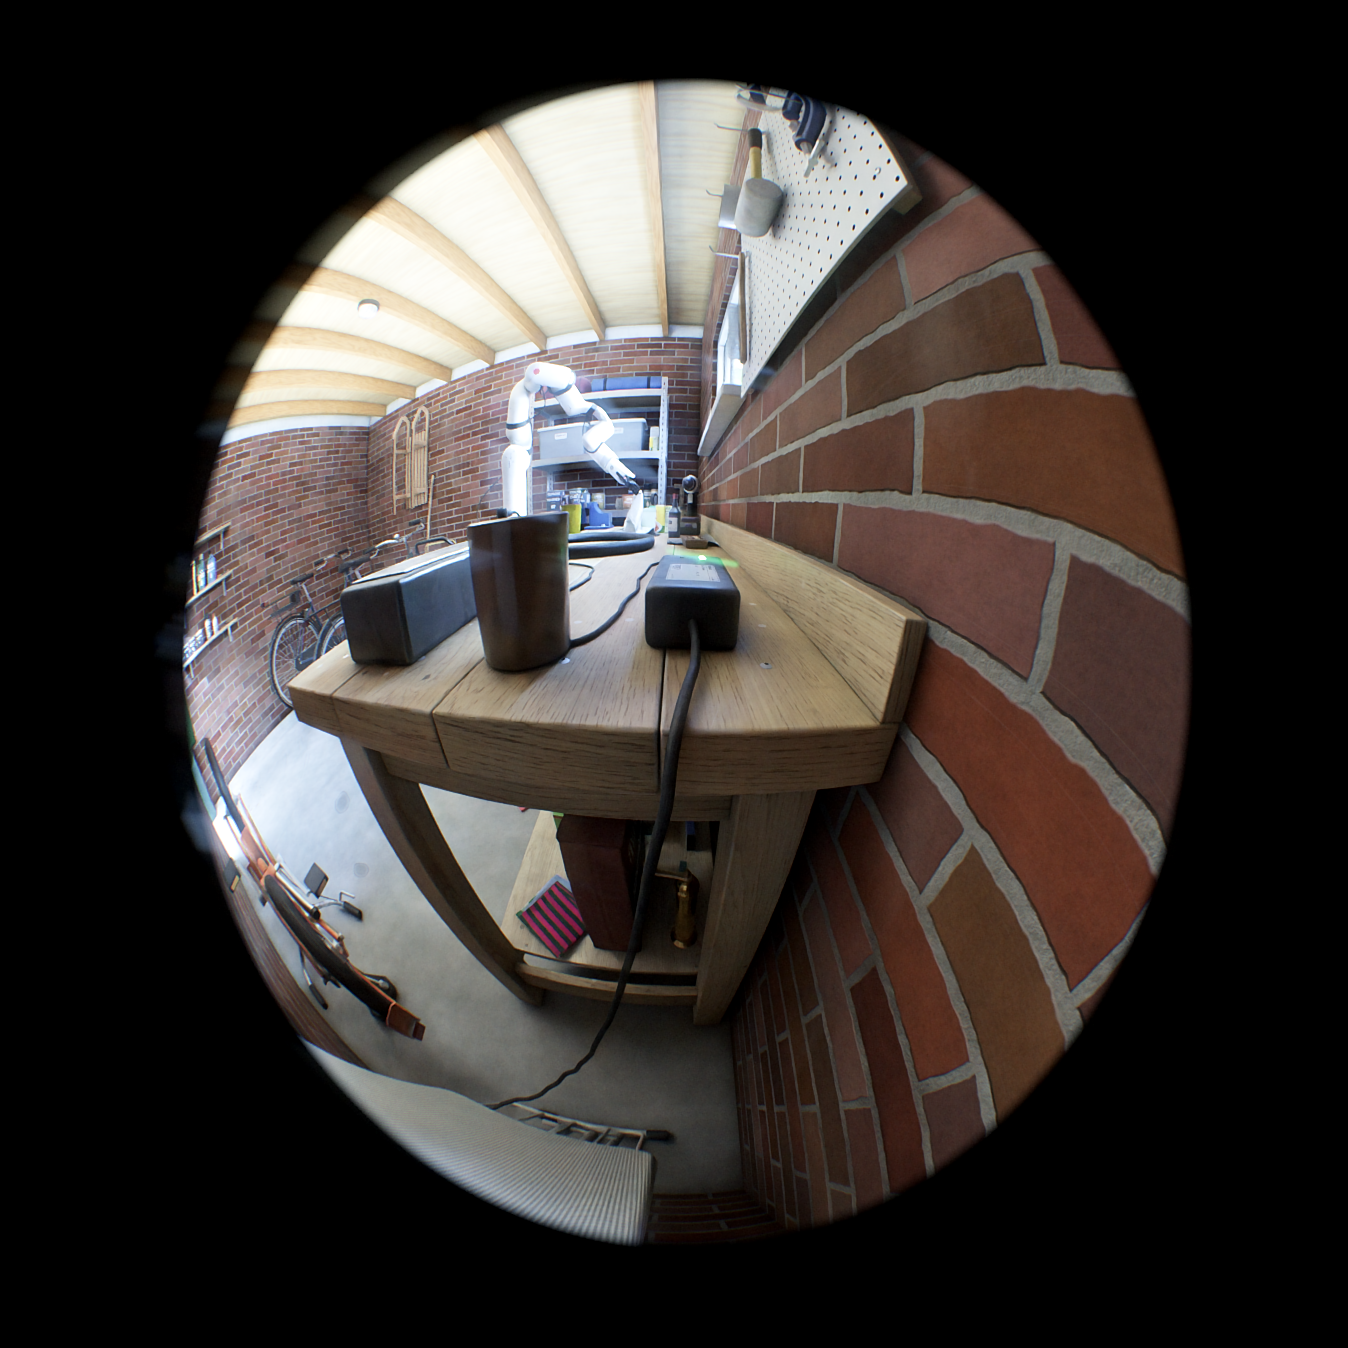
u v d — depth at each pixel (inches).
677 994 19.62
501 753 6.92
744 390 20.91
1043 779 2.65
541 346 70.90
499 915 30.02
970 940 3.28
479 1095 9.73
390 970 16.79
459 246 19.43
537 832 32.23
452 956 22.95
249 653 26.54
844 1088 4.63
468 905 15.43
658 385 71.21
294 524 42.80
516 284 40.76
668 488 94.62
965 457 4.17
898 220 2.36
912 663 6.38
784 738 6.92
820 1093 5.61
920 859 5.58
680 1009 23.88
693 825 32.83
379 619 7.63
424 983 18.15
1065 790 2.12
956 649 5.17
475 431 81.80
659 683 8.44
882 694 6.87
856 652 8.17
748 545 21.85
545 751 6.89
